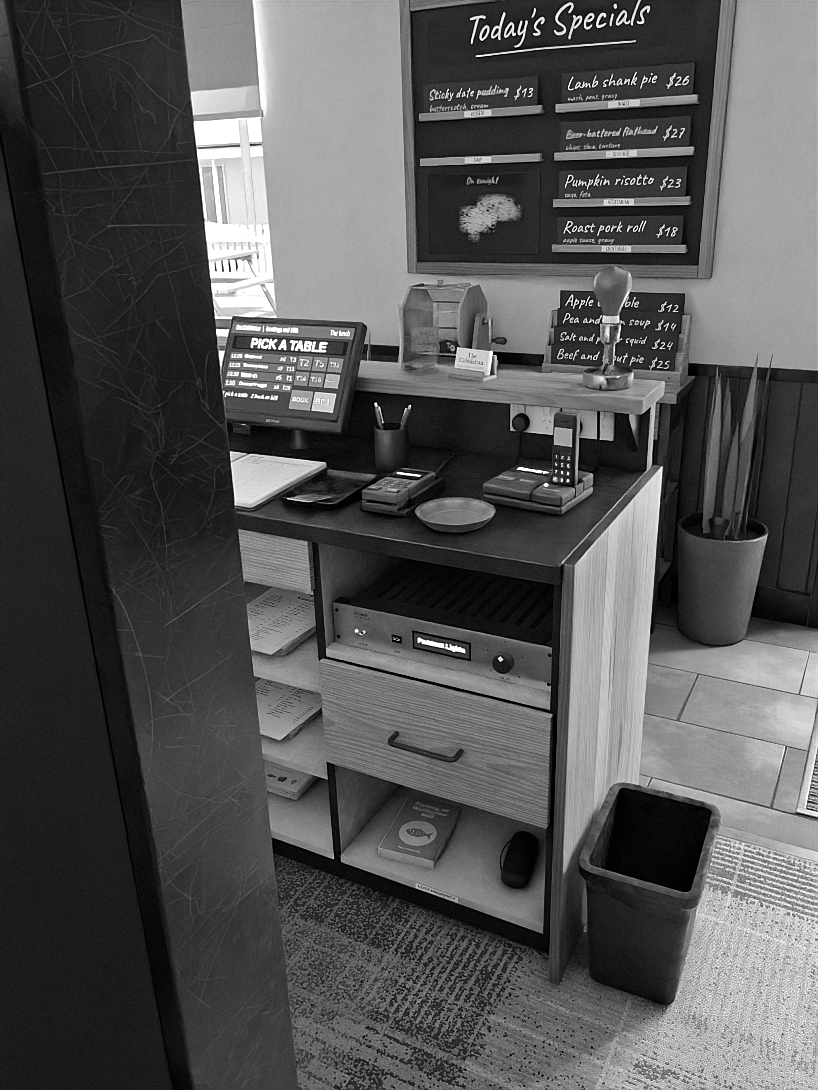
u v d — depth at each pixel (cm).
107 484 45.3
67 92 39.8
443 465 201.4
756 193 284.1
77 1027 64.6
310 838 208.9
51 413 44.1
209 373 50.8
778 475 310.4
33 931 62.7
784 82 270.6
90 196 41.7
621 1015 176.5
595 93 290.5
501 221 321.8
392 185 339.5
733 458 296.3
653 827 193.5
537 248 319.2
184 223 47.3
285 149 355.0
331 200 353.3
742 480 295.4
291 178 358.1
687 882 193.9
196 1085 60.2
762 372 299.7
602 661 175.3
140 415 46.6
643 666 211.5
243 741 59.1
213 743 56.2
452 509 173.7
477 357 199.3
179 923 55.9
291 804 220.5
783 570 320.7
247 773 60.0
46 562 48.0
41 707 52.9
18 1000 67.5
